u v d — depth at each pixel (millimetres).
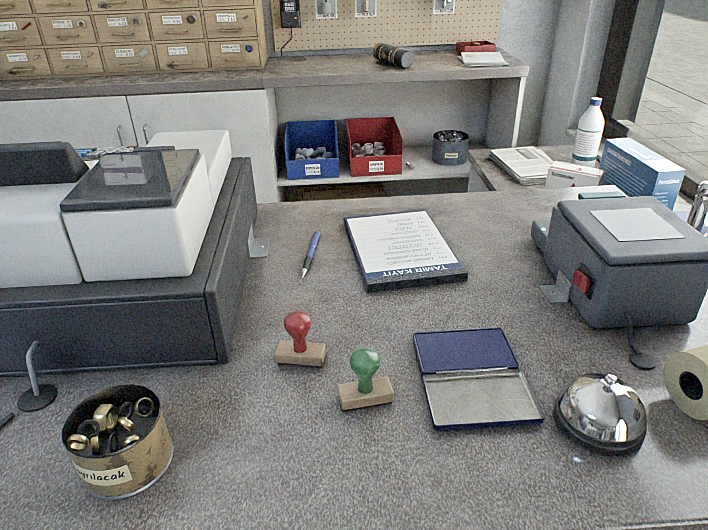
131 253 579
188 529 458
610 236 643
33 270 583
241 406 575
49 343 599
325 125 2395
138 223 561
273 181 2150
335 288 758
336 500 477
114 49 1993
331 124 2394
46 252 573
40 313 577
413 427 544
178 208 563
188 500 481
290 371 618
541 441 525
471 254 824
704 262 613
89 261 582
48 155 602
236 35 1993
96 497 487
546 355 628
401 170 2211
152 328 597
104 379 616
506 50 2321
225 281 638
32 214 555
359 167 2193
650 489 477
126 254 580
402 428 543
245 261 797
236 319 697
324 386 596
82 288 587
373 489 485
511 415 548
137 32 1968
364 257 799
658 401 563
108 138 2021
